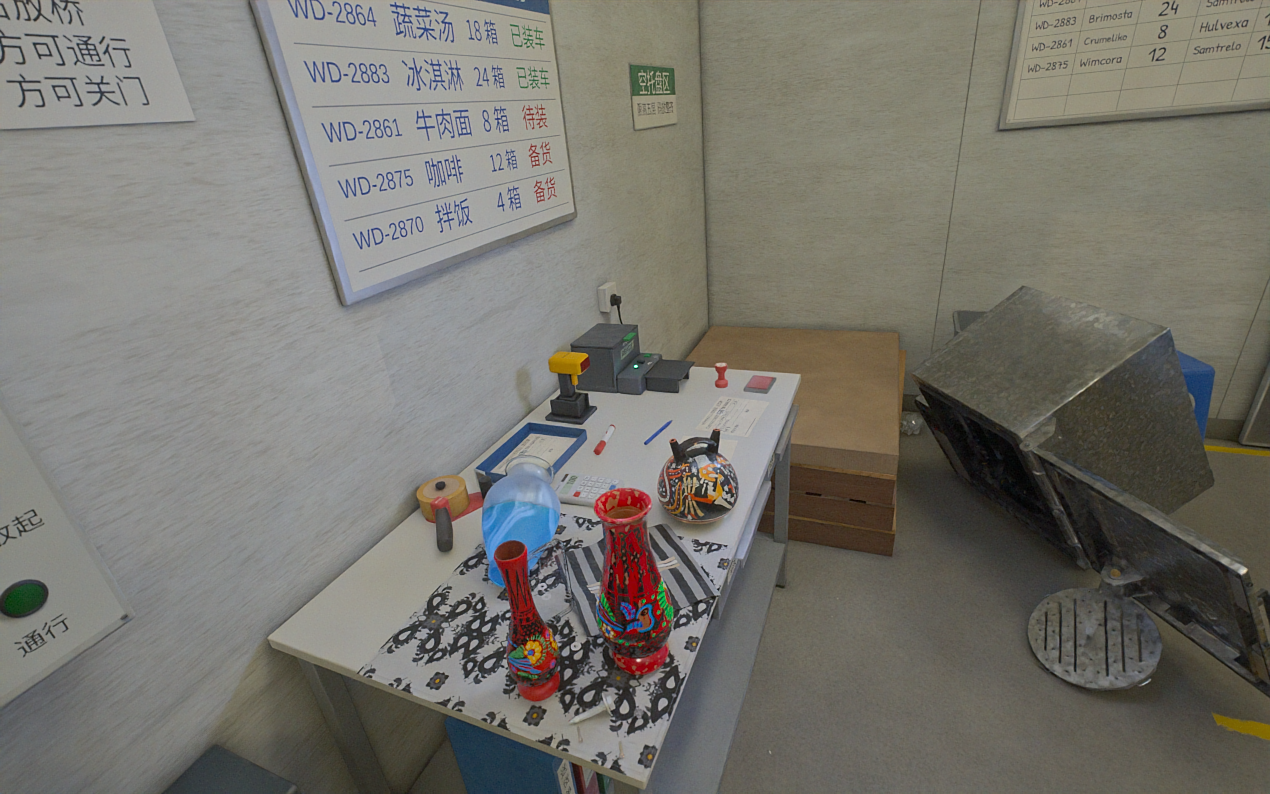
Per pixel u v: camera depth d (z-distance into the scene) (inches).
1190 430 72.32
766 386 67.07
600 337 71.12
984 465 93.37
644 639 32.48
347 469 45.70
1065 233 100.66
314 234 41.19
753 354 114.32
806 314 124.19
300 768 44.35
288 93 37.85
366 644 38.87
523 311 65.63
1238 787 54.67
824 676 69.40
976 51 95.13
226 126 35.20
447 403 55.54
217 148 34.86
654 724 31.70
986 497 96.21
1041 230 101.82
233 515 37.83
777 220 118.45
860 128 106.03
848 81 103.74
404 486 51.45
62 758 30.77
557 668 33.42
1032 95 94.44
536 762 42.55
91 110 29.23
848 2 99.00
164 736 35.27
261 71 36.78
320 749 45.88
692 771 53.01
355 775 46.94
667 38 95.96
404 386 50.33
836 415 89.22
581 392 66.13
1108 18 87.31
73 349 29.57
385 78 44.66
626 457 57.10
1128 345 66.80
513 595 30.98
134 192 31.29
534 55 61.82
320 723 45.65
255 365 38.22
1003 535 87.83
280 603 41.50
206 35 33.74
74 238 29.19
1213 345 99.13
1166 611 67.80
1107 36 88.16
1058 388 68.62
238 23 35.27
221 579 37.52
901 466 106.47
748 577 74.12
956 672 68.18
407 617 40.72
